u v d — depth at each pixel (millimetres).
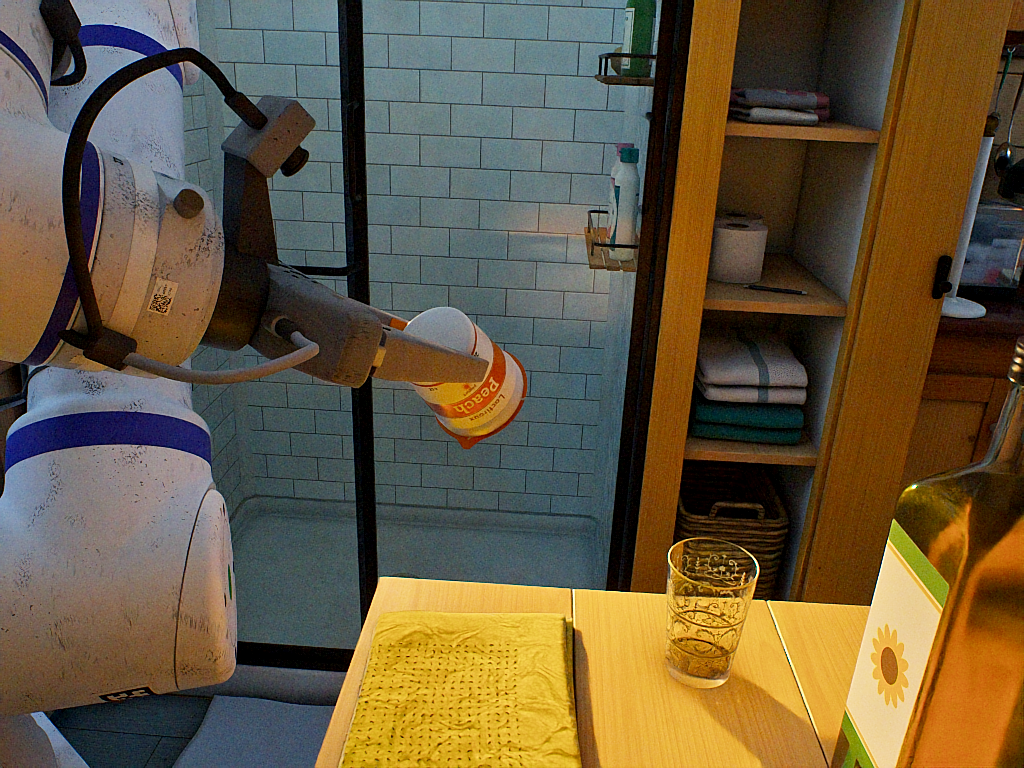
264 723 1681
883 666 426
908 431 1414
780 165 1713
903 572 409
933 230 1284
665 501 1503
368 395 1489
